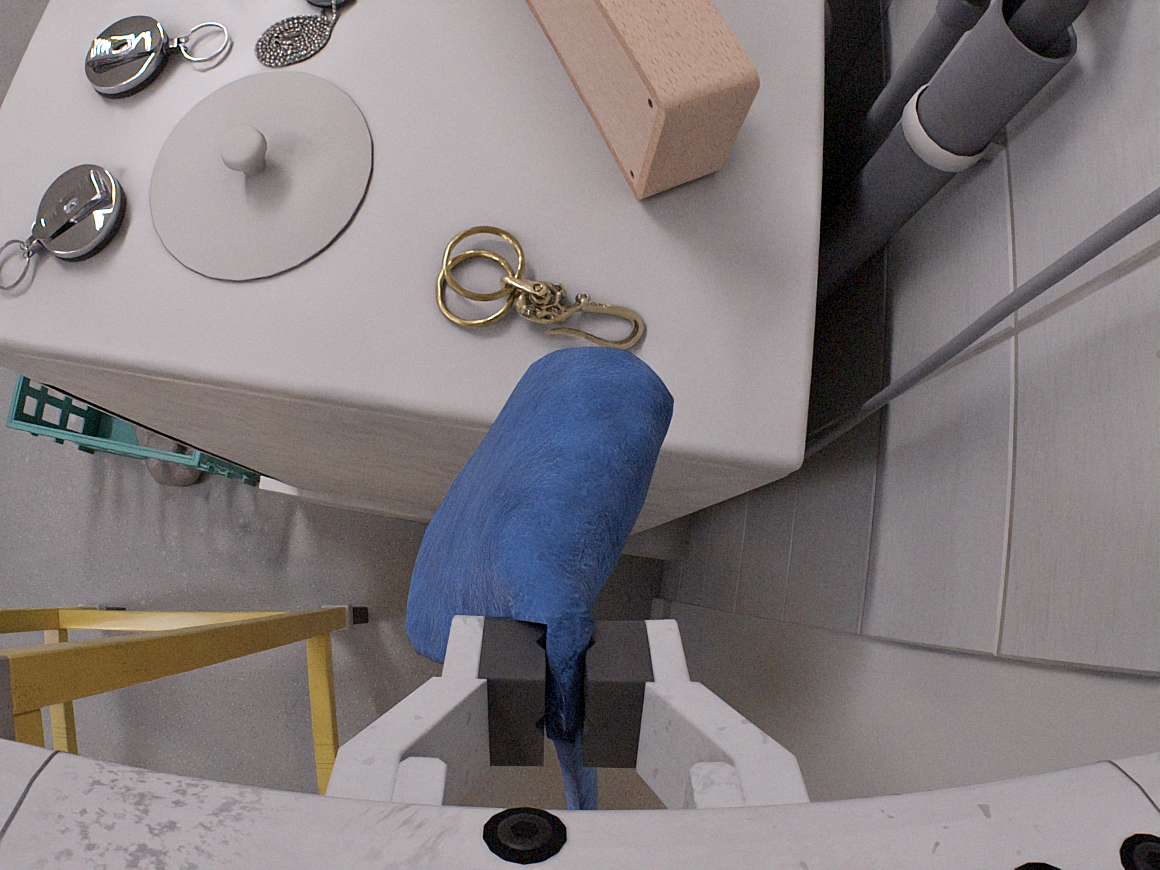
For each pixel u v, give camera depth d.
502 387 0.329
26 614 0.863
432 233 0.340
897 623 0.404
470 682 0.106
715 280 0.344
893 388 0.381
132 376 0.346
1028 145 0.326
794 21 0.374
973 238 0.378
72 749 0.919
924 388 0.419
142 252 0.331
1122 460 0.241
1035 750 0.264
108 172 0.327
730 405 0.334
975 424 0.356
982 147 0.343
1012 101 0.297
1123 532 0.235
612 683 0.108
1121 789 0.073
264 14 0.359
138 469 1.188
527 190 0.347
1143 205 0.199
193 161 0.336
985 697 0.310
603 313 0.338
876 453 0.476
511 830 0.072
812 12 0.376
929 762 0.344
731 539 0.813
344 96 0.348
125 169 0.339
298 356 0.327
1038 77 0.277
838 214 0.462
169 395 0.387
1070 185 0.289
